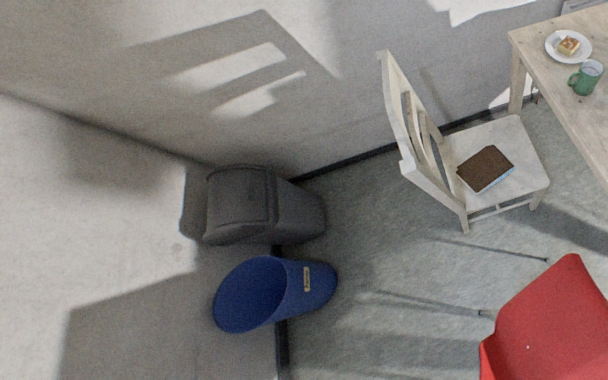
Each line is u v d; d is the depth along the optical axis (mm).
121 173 829
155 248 838
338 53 935
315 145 1297
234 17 722
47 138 704
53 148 707
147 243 823
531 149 1085
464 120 1644
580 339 801
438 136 1040
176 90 821
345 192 1471
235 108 954
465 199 988
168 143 964
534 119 1702
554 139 1636
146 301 767
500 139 1106
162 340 768
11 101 668
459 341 1168
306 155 1333
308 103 1066
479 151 1045
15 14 561
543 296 839
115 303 706
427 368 1124
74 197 709
